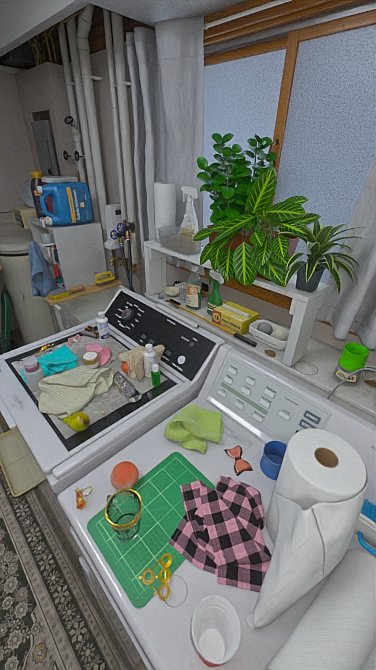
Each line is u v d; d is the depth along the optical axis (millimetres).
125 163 1702
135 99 1432
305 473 528
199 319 1438
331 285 1121
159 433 929
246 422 953
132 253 1987
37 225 2103
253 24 1053
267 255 975
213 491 743
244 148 1336
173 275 1893
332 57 967
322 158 1091
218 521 690
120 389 1012
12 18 1440
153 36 1292
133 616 561
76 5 1132
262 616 537
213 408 1028
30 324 2666
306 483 519
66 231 1860
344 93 978
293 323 1050
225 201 1165
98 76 1745
